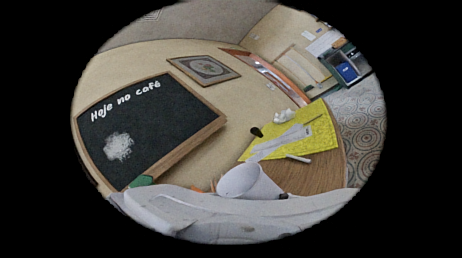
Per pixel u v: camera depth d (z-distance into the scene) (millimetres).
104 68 299
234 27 1282
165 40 814
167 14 372
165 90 474
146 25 386
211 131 416
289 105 1121
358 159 358
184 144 385
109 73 323
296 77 2026
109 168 178
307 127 279
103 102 262
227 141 508
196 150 416
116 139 254
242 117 640
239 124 600
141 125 340
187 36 1029
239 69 1027
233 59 1159
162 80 495
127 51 459
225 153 468
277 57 1895
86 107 182
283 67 2029
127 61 429
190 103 508
